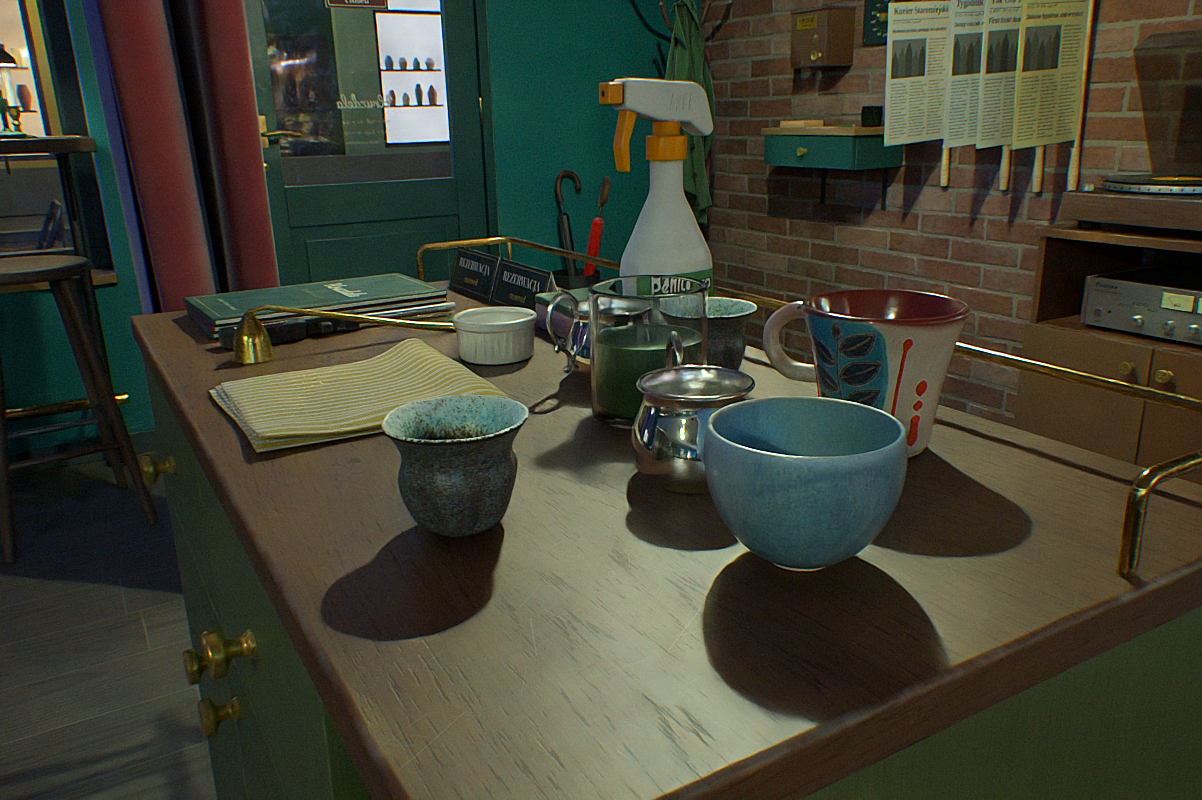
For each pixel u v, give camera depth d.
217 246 2.303
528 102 3.670
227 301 0.975
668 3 3.876
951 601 0.401
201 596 0.884
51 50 2.970
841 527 0.393
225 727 0.895
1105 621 0.398
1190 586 0.429
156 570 2.409
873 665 0.357
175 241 2.031
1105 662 0.431
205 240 2.109
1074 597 0.402
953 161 3.001
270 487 0.541
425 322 0.895
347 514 0.502
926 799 0.384
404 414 0.482
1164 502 0.494
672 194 0.757
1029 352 2.361
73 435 3.143
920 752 0.374
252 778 0.745
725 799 0.303
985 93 2.543
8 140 2.593
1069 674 0.418
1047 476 0.530
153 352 0.859
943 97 2.926
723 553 0.448
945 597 0.404
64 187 2.888
